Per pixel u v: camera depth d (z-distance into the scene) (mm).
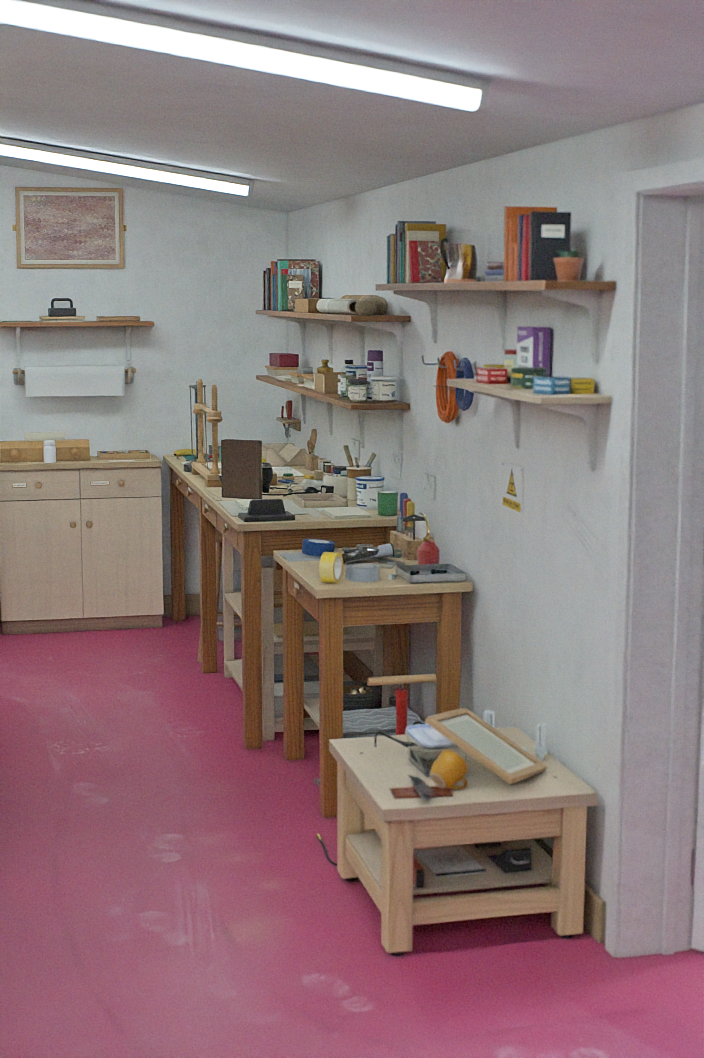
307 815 5267
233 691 6911
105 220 8124
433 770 4169
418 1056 3587
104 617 8155
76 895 4552
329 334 7348
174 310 8285
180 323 8303
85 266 8127
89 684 7026
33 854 4885
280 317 7941
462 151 4901
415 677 5100
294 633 5818
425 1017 3784
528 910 4205
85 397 8245
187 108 4854
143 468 8034
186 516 8465
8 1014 3787
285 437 8526
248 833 5089
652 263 3856
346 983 3974
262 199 7757
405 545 5654
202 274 8291
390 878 4087
